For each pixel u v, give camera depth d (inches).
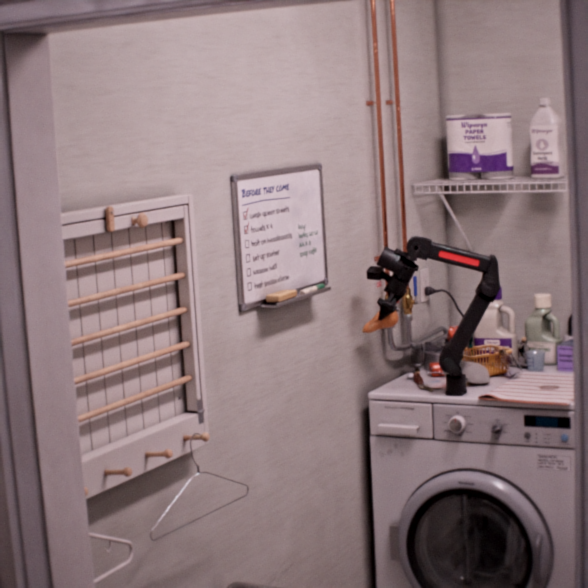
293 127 144.89
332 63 153.05
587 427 68.52
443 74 181.92
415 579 158.46
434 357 169.73
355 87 158.56
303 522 148.55
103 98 114.13
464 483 153.40
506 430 151.61
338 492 156.30
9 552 90.77
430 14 179.26
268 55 139.70
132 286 116.09
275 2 75.00
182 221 122.71
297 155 145.82
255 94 137.43
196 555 128.69
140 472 116.71
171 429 121.04
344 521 157.90
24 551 89.49
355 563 160.89
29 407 87.23
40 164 87.47
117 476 113.63
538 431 149.68
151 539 117.09
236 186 133.48
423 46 177.12
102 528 114.96
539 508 151.17
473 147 173.77
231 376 134.15
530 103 176.43
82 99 111.48
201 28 127.89
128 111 117.49
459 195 183.58
